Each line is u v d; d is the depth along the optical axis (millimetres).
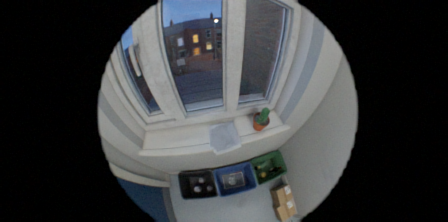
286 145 994
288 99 451
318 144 519
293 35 237
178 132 479
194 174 980
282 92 489
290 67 370
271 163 1219
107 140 221
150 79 274
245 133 487
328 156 382
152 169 730
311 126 613
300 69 316
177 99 386
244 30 239
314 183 446
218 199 880
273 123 528
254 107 539
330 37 108
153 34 151
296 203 578
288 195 689
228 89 402
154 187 610
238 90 420
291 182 817
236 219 647
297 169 758
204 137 468
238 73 353
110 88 162
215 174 921
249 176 1004
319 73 261
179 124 491
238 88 411
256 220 602
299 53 285
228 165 1101
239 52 288
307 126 662
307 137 662
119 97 231
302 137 730
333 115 371
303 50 255
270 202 792
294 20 177
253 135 478
